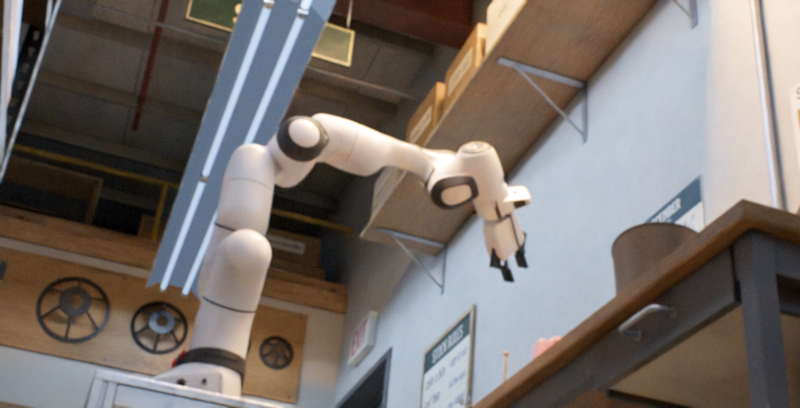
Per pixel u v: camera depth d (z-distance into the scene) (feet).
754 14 8.469
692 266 5.098
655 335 5.312
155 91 20.621
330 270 22.526
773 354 4.444
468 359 12.894
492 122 12.417
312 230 24.931
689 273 5.162
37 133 21.818
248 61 12.359
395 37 18.428
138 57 19.729
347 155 7.789
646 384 5.727
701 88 9.161
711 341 5.184
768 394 4.336
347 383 18.657
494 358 12.243
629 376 5.650
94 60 19.922
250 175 7.287
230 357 6.619
